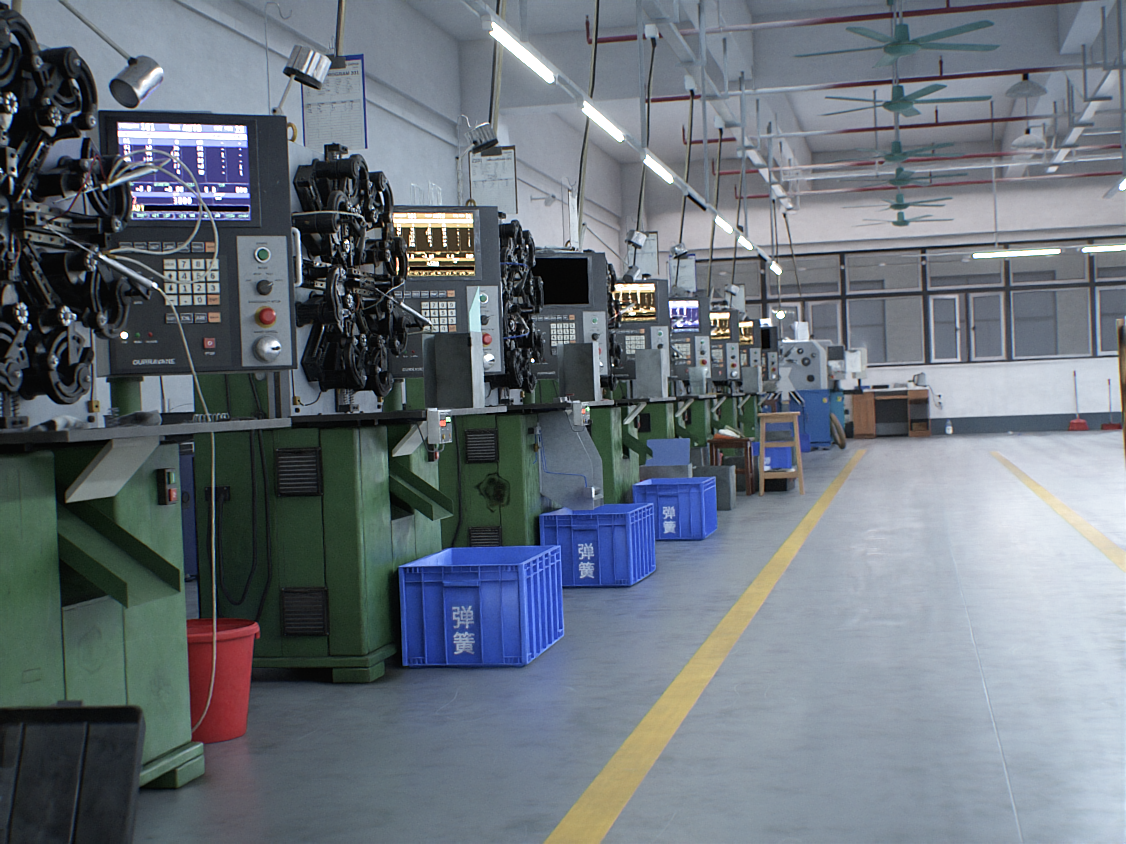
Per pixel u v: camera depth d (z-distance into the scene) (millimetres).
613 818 3193
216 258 3864
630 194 26261
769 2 15748
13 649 2992
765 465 15301
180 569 3681
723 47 14345
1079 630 5323
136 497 3485
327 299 4918
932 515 10179
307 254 5086
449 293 5856
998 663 4765
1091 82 20729
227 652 4069
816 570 7379
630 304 9721
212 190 3855
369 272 5668
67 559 3169
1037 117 18286
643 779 3506
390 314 5530
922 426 25564
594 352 7590
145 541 3518
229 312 3877
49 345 3348
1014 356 25585
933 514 10253
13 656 2991
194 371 3717
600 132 23101
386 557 5111
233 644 4080
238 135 3878
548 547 5591
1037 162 20106
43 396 3511
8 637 2977
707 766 3604
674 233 26426
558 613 5590
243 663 4119
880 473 15252
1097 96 15176
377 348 5410
